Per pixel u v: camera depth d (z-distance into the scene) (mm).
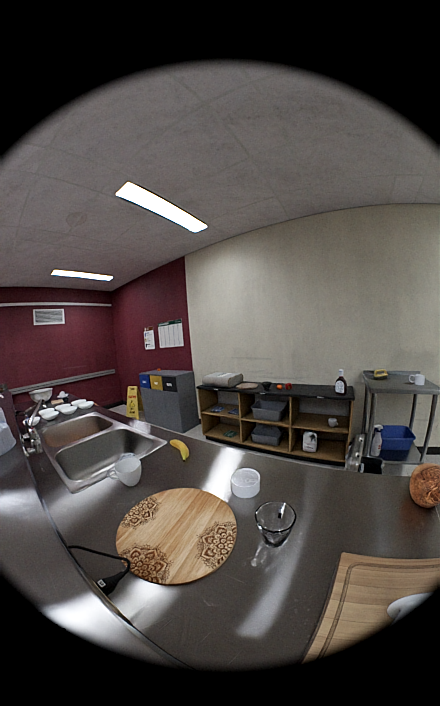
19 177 638
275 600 214
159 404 3063
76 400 1633
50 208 1142
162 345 3410
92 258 2385
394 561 195
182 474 627
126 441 1020
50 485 501
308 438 1939
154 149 898
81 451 837
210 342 2855
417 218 1251
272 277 2236
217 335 2774
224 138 876
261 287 2329
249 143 924
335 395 1705
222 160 1091
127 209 1532
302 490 503
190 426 3016
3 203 769
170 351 3329
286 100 535
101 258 2458
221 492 533
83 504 449
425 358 1492
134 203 1483
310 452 1939
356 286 1771
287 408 2366
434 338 1414
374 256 1609
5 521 191
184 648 125
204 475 619
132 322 3830
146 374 3159
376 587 162
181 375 2859
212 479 596
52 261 2105
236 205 1708
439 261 1238
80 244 1930
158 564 293
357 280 1754
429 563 149
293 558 300
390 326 1653
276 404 2341
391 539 269
